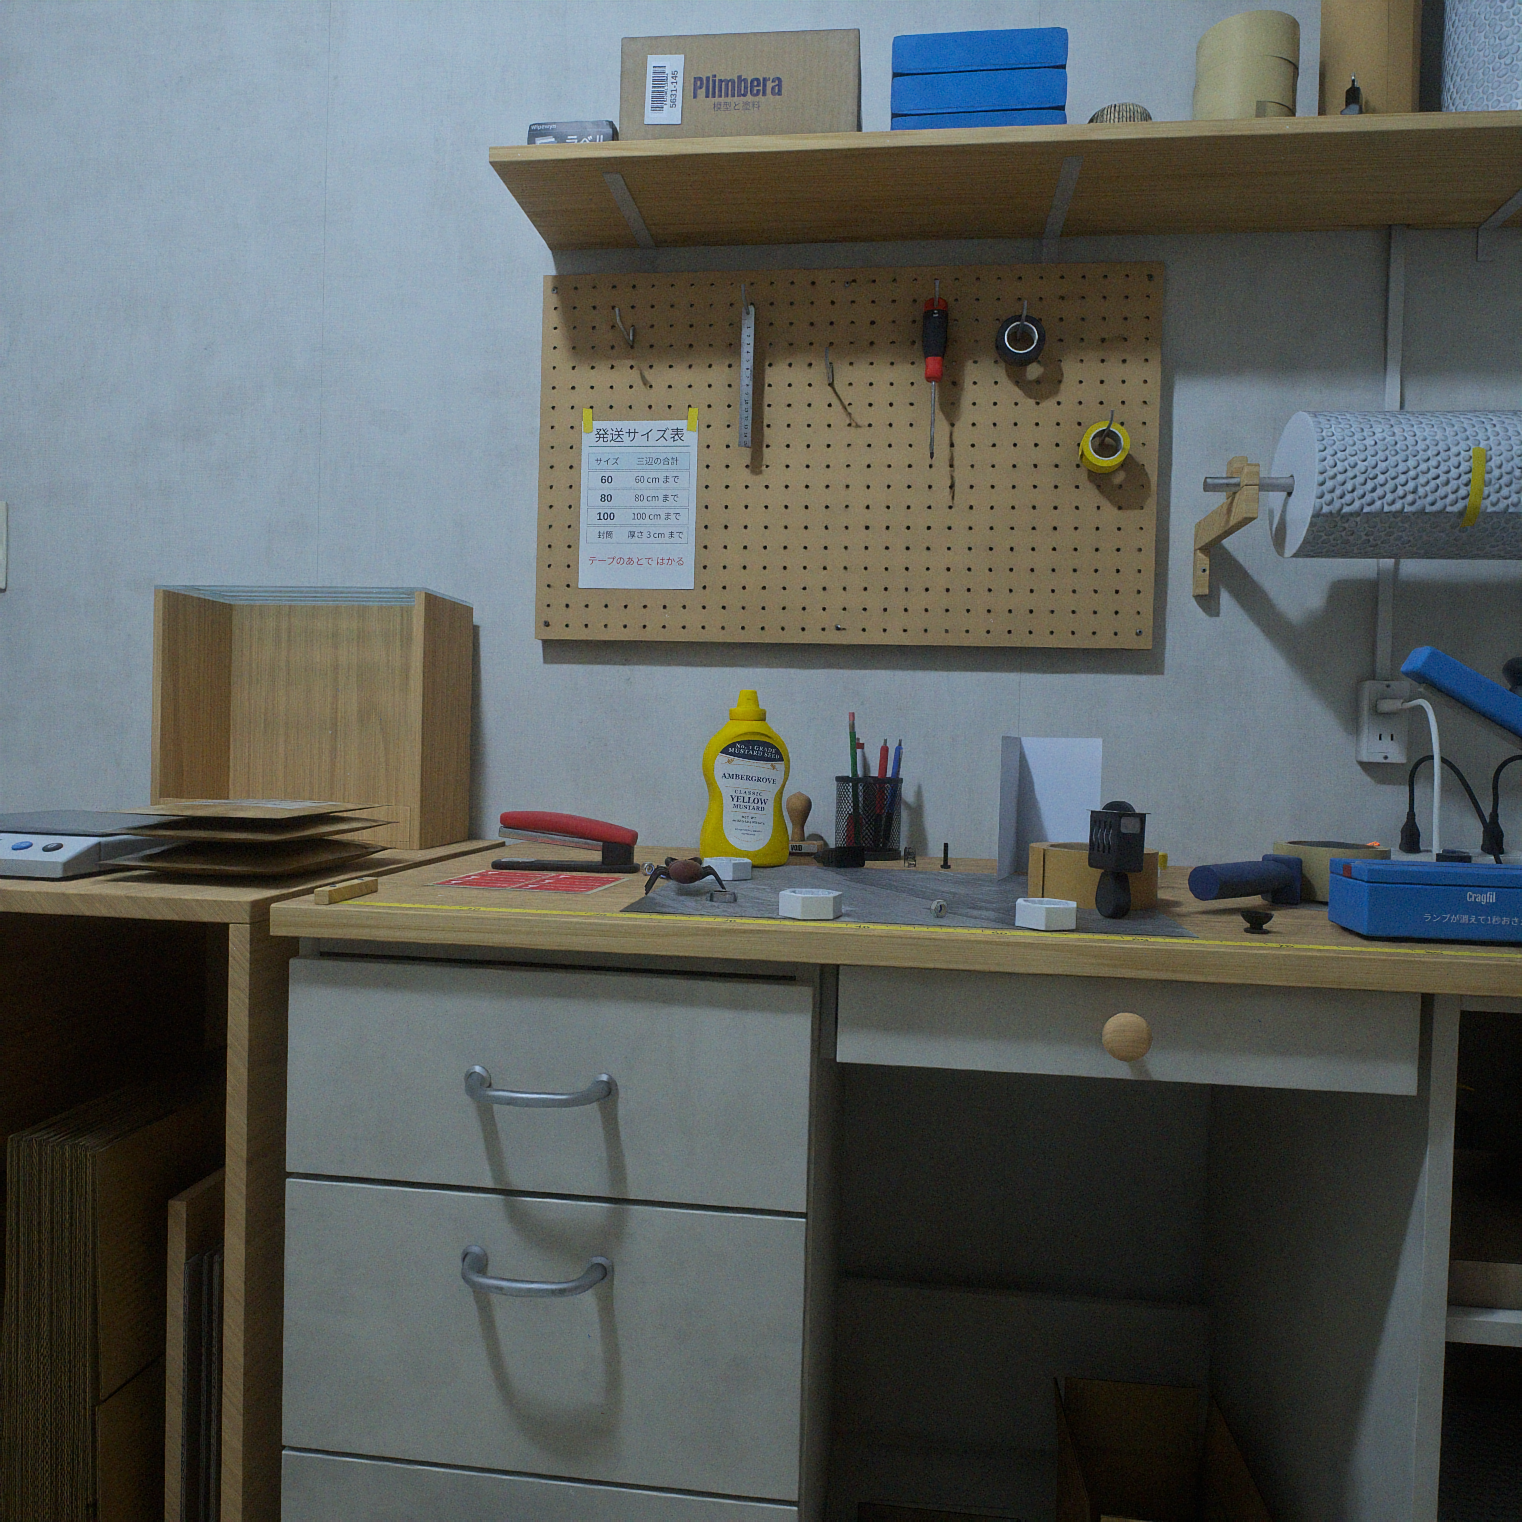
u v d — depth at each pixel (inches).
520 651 57.40
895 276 53.78
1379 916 32.47
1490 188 47.94
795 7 55.21
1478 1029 51.00
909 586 53.93
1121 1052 30.75
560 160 47.89
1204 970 30.86
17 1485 39.24
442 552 57.82
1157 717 53.67
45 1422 38.99
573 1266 33.79
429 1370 34.39
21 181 60.35
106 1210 38.76
